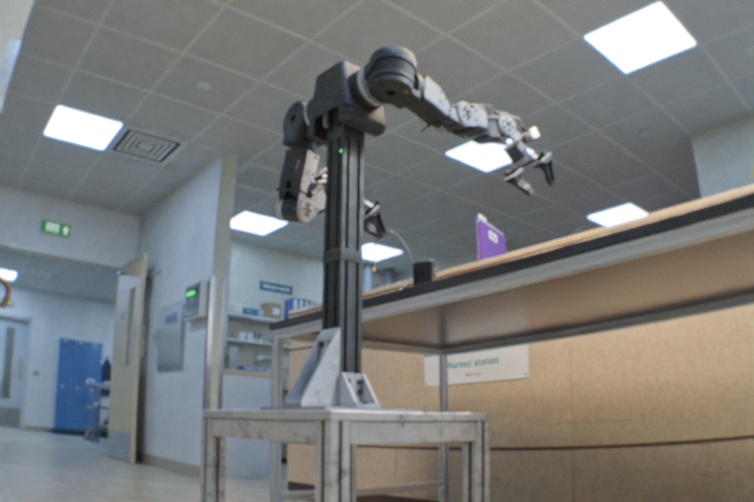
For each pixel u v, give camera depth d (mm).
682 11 3148
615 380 2141
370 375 3234
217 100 4316
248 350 7383
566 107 4369
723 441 1760
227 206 5094
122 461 5461
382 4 3296
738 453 1708
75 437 9532
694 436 1848
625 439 2056
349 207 1303
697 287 1519
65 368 10309
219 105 4388
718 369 1831
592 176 5594
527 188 1651
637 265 1297
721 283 1477
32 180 5610
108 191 5976
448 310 1785
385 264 8703
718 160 4410
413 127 4755
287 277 7986
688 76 3817
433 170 5554
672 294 1600
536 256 1288
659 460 1931
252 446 4968
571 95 4197
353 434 947
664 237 1061
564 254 1229
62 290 10687
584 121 4557
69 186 5811
